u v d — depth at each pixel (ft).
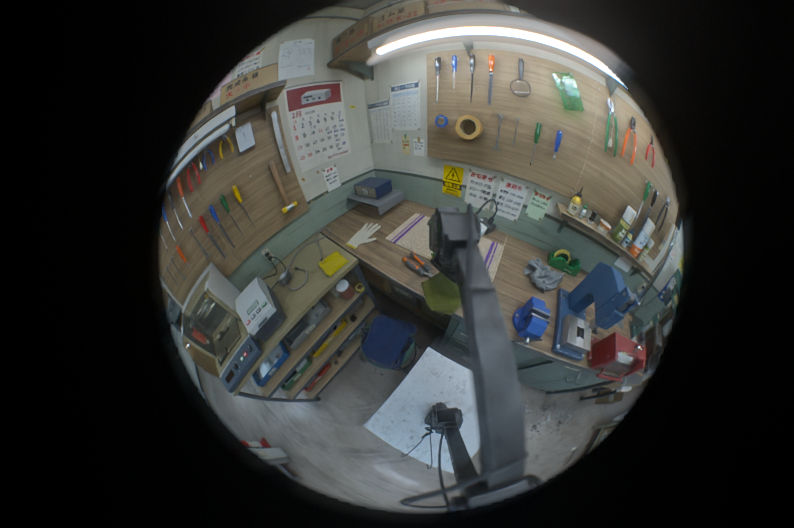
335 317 2.435
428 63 1.293
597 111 0.537
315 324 2.236
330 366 2.923
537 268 1.873
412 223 2.932
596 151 0.918
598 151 0.894
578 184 1.382
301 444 1.142
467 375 1.595
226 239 1.203
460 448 0.463
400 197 3.172
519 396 0.254
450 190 2.855
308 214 2.597
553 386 1.825
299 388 1.850
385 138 2.796
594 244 1.658
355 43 0.760
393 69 1.588
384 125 2.579
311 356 2.432
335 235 2.778
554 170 1.524
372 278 4.310
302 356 1.847
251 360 0.938
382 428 1.086
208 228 0.844
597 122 0.648
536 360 1.609
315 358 2.418
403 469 1.232
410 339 2.317
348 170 2.965
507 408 0.236
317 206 2.708
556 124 1.103
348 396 2.722
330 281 2.043
